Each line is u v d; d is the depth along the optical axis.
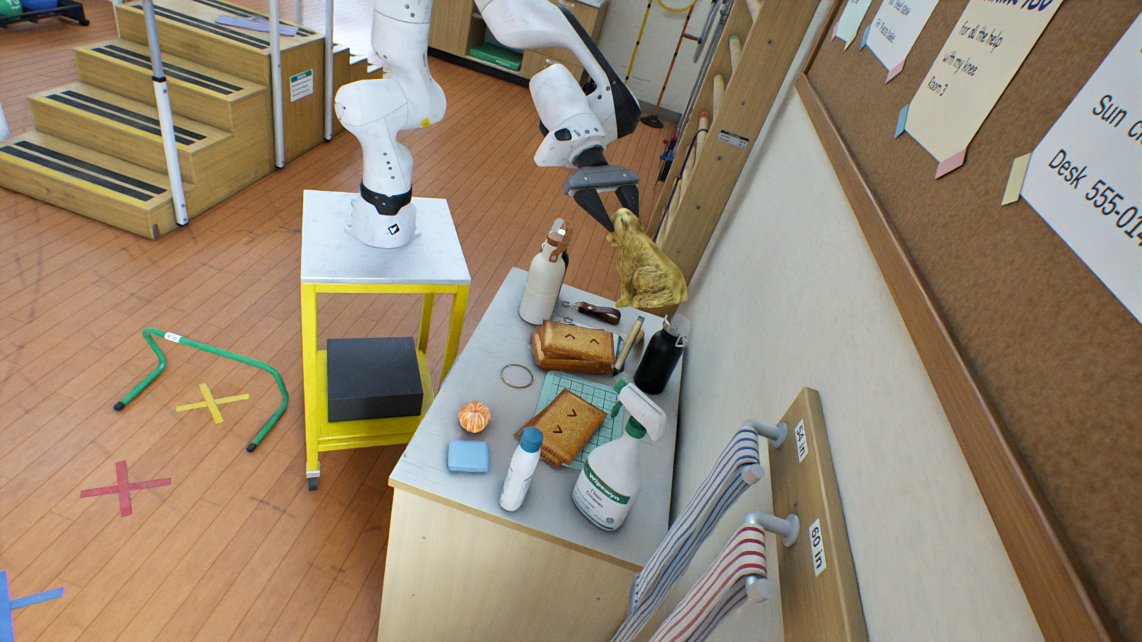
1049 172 0.392
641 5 5.014
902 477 0.458
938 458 0.425
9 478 1.507
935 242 0.505
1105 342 0.307
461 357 1.207
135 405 1.775
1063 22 0.428
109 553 1.436
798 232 0.923
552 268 1.266
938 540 0.396
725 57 2.106
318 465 1.685
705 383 1.183
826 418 0.619
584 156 0.956
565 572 1.003
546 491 1.005
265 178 2.954
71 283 2.083
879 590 0.438
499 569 1.042
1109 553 0.267
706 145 1.430
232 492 1.645
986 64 0.515
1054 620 0.273
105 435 1.674
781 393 0.767
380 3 1.095
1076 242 0.349
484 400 1.131
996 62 0.500
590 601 1.040
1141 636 0.241
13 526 1.422
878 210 0.620
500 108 4.611
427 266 1.395
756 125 1.379
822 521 0.518
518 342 1.290
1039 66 0.440
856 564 0.478
